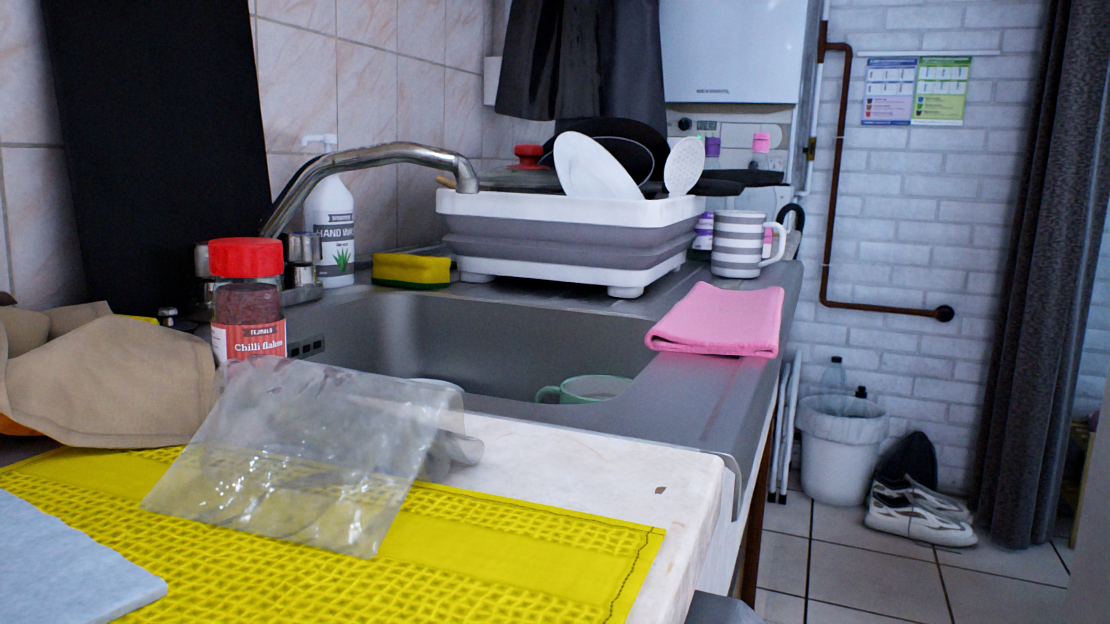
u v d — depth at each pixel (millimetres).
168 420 423
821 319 2667
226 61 803
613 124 1321
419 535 325
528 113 1370
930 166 2471
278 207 771
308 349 800
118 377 429
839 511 2452
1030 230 2171
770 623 1838
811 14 2525
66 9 636
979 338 2508
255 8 864
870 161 2533
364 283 974
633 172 1270
